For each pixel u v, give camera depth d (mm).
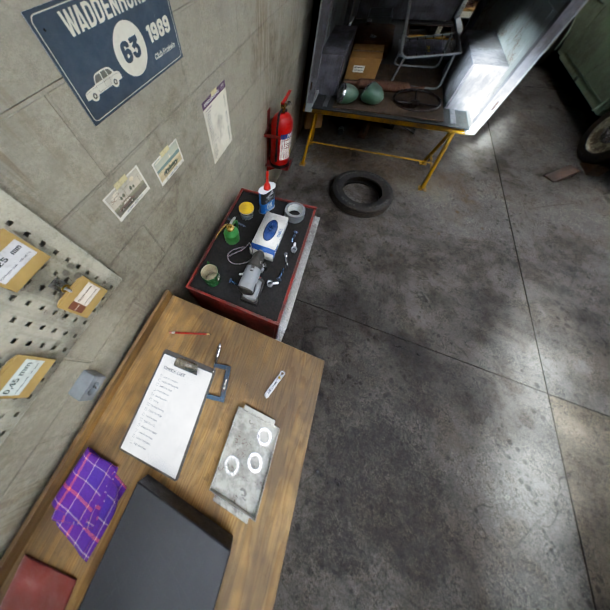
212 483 699
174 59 702
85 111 511
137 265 827
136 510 631
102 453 765
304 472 1333
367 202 2373
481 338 1629
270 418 766
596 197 2187
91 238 621
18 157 428
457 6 3052
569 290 1756
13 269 426
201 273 1026
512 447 1321
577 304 1699
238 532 648
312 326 1762
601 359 1509
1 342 474
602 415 1364
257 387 831
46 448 688
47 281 525
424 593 1081
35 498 705
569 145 2586
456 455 1321
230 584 600
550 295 1747
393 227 2185
